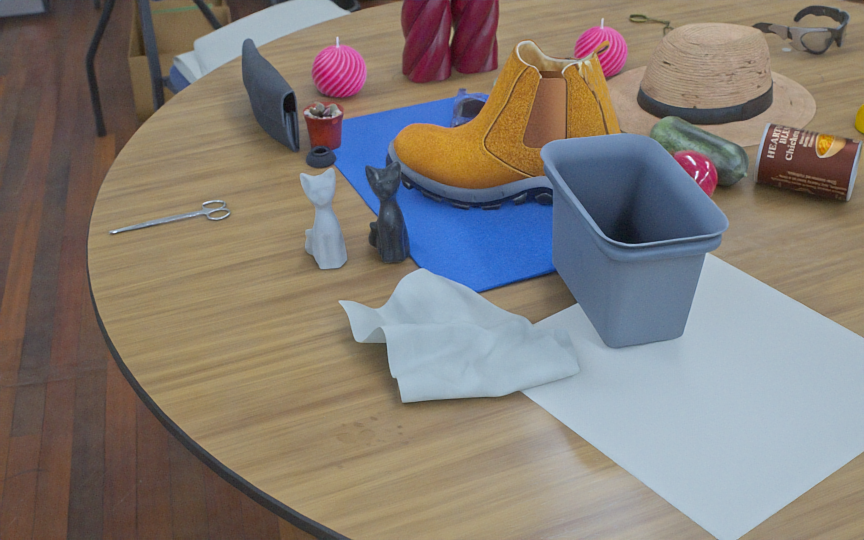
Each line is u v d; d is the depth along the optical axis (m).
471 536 0.941
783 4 1.989
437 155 1.366
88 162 3.172
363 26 1.912
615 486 0.989
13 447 2.165
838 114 1.612
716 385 1.103
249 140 1.558
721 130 1.562
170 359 1.146
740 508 0.963
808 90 1.681
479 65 1.732
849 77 1.721
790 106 1.629
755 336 1.169
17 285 2.647
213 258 1.306
